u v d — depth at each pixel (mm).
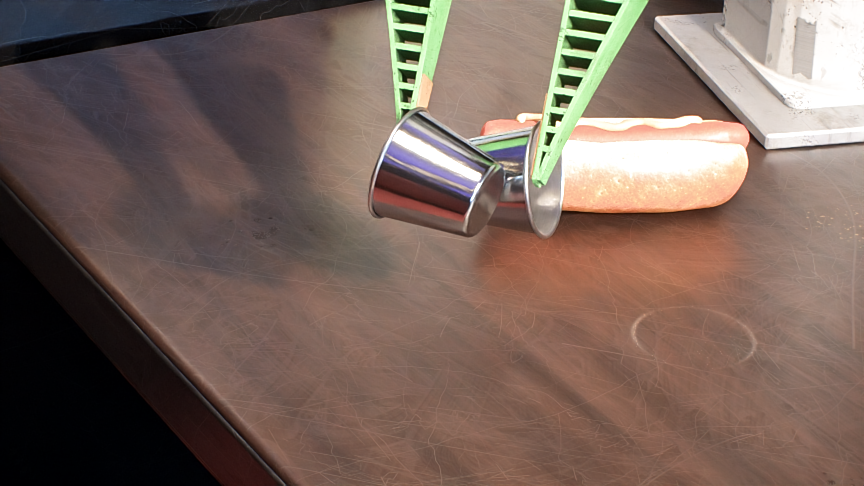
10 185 1250
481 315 1143
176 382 1092
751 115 1354
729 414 1072
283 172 1275
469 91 1388
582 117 1363
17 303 1485
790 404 1083
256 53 1423
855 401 1088
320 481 1004
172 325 1118
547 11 1511
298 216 1229
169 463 1613
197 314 1129
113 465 1586
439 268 1185
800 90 1379
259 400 1061
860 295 1183
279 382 1076
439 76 1406
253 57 1417
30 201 1230
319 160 1292
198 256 1182
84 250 1182
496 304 1154
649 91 1403
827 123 1350
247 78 1388
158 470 1610
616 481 1016
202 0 1457
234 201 1240
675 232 1236
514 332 1130
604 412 1068
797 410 1078
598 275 1187
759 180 1299
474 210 992
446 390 1077
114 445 1579
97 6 1418
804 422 1069
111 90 1362
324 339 1114
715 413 1072
